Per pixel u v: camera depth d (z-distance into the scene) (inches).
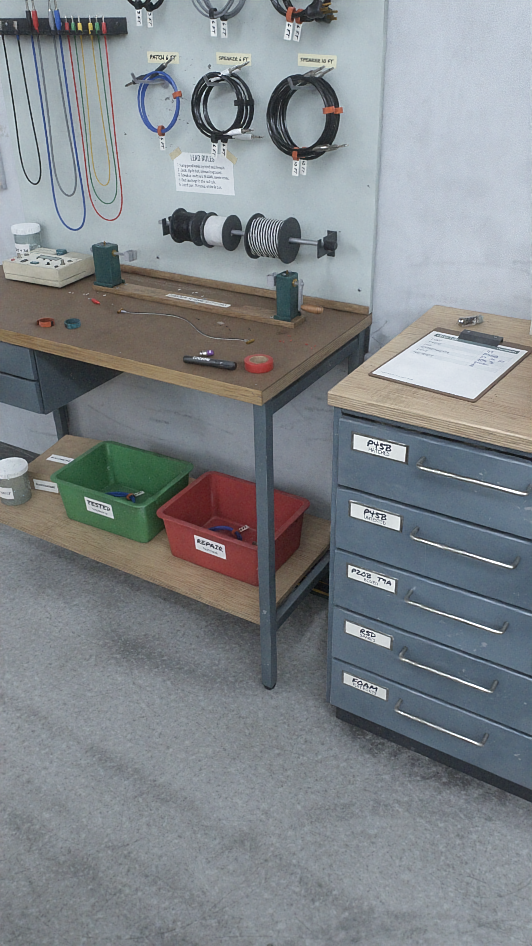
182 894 65.35
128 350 73.13
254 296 85.69
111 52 81.95
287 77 70.38
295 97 73.97
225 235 79.75
